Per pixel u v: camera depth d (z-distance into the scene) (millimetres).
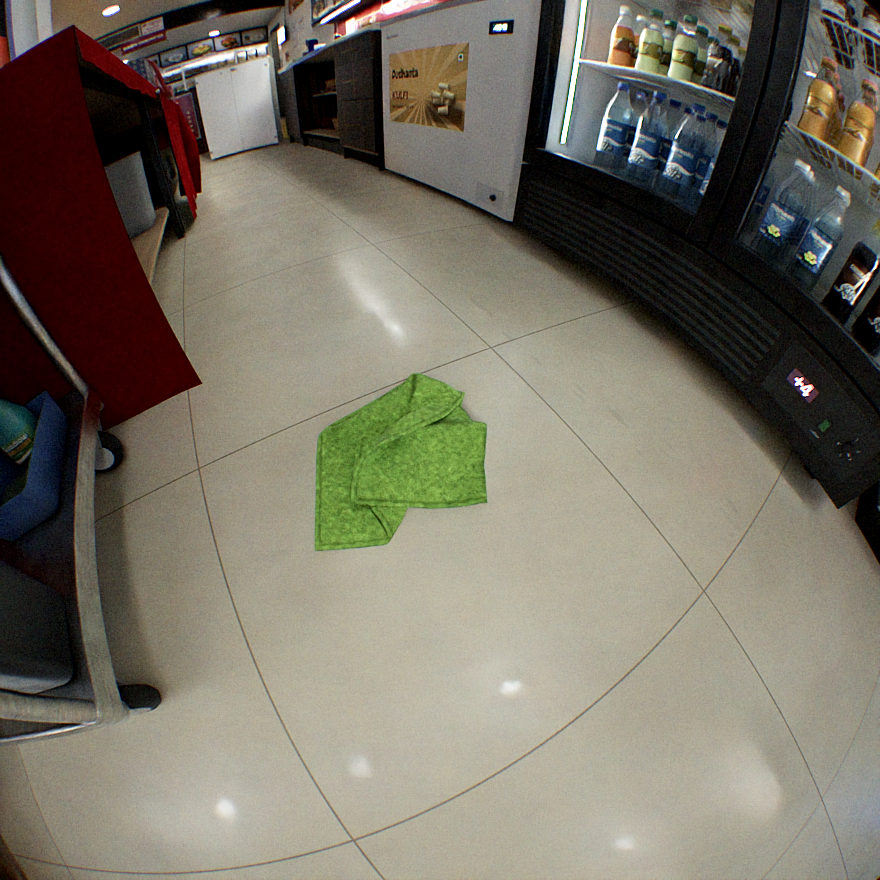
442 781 297
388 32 863
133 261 391
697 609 406
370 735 330
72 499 324
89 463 360
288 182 1573
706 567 442
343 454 550
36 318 285
